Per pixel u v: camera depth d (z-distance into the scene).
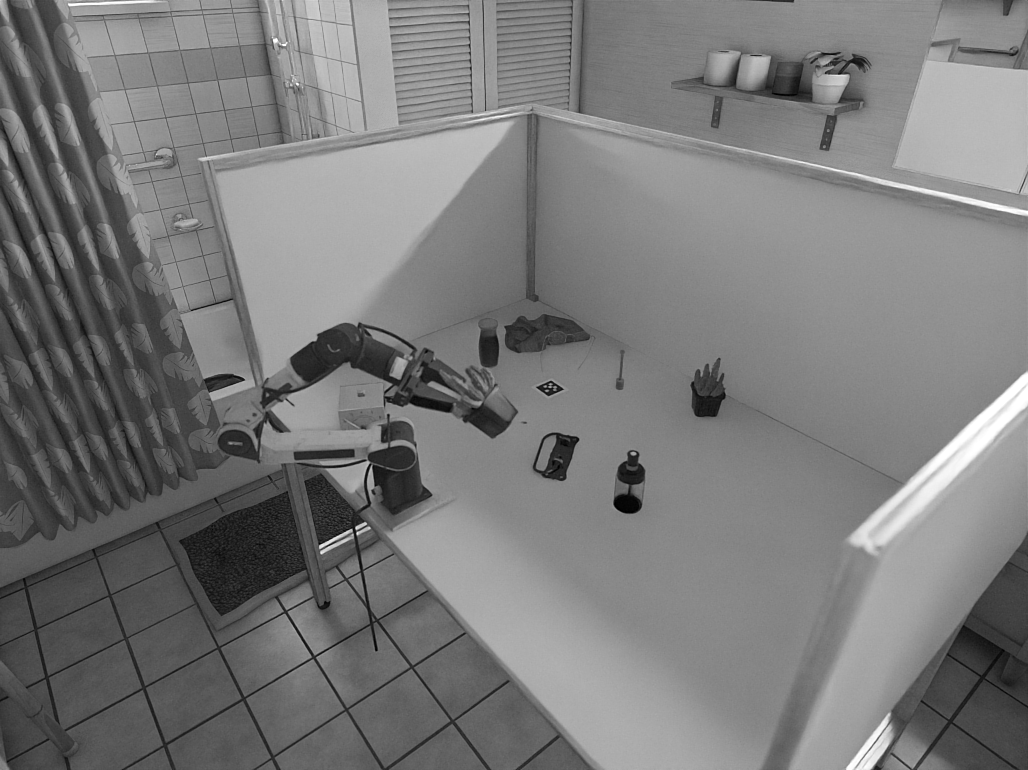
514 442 1.500
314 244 1.586
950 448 0.556
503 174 1.859
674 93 2.589
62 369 1.890
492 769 1.655
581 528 1.276
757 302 1.495
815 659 0.538
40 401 1.886
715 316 1.598
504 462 1.442
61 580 2.161
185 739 1.722
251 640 1.969
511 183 1.891
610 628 1.087
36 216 1.731
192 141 2.577
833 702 0.576
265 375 1.649
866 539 0.471
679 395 1.656
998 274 1.116
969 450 0.553
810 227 1.339
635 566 1.196
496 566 1.198
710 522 1.288
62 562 2.225
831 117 2.154
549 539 1.252
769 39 2.230
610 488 1.370
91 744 1.712
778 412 1.555
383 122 2.231
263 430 1.227
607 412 1.596
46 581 2.158
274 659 1.916
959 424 1.250
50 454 2.009
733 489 1.366
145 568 2.202
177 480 2.257
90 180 1.731
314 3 2.174
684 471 1.414
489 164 1.814
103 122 1.709
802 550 1.226
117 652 1.937
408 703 1.802
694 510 1.315
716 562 1.203
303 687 1.843
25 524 2.050
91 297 1.902
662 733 0.941
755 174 1.390
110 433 2.061
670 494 1.354
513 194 1.912
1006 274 1.107
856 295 1.315
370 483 1.370
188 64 2.461
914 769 1.652
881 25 1.959
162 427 2.200
